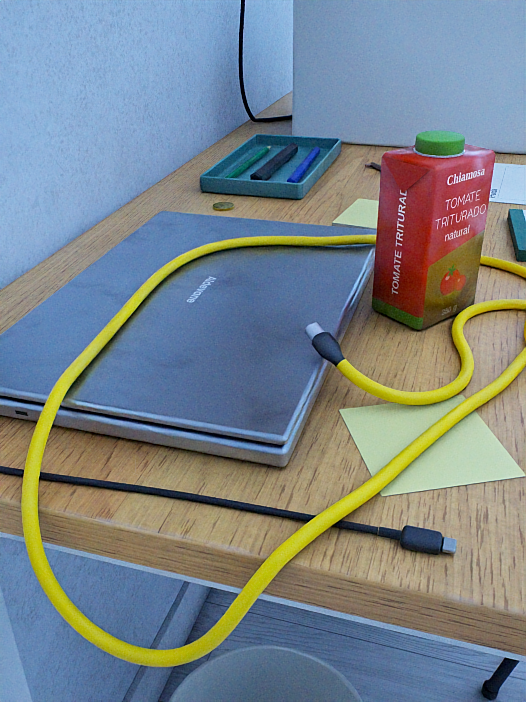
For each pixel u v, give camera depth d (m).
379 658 1.121
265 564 0.311
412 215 0.464
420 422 0.403
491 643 0.302
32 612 0.713
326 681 0.803
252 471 0.369
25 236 0.618
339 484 0.359
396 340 0.486
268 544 0.325
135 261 0.557
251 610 1.206
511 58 0.840
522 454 0.378
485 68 0.853
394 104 0.903
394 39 0.867
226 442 0.370
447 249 0.476
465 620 0.300
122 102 0.746
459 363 0.459
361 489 0.341
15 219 0.601
